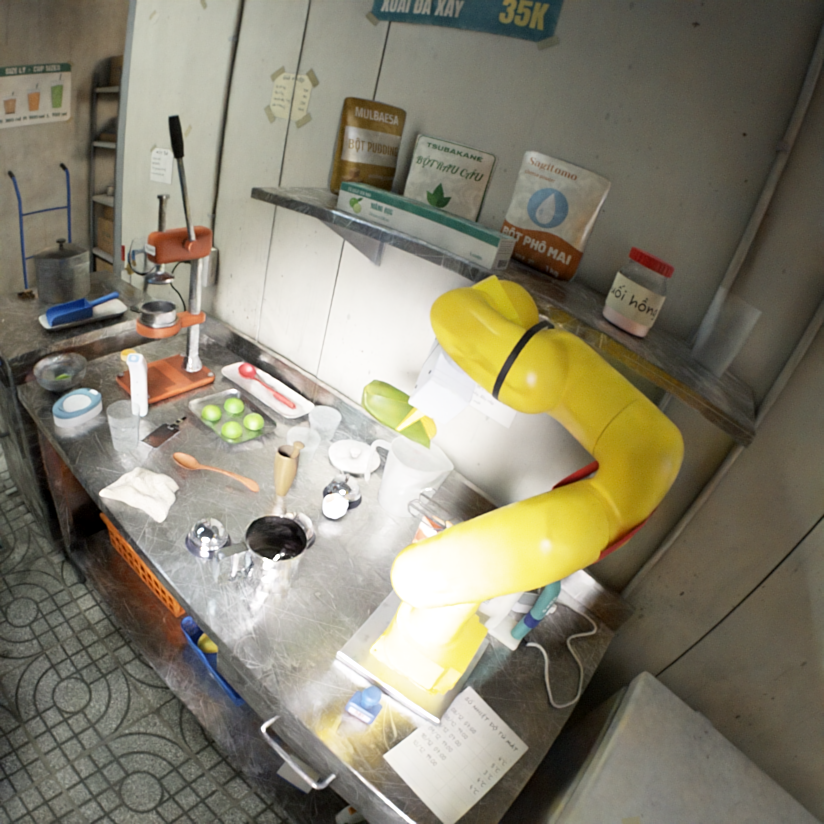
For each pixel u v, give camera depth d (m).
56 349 1.277
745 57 0.341
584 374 0.406
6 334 1.274
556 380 0.410
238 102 1.036
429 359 0.624
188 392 1.265
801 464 0.545
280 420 1.232
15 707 1.380
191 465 1.061
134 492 0.951
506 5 0.529
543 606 0.771
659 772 0.669
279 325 1.317
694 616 0.784
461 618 0.669
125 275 1.805
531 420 0.917
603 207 0.630
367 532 1.002
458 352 0.478
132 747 1.381
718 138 0.439
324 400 1.261
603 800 0.633
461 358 0.478
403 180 0.866
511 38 0.564
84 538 1.819
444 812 0.613
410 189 0.732
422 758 0.674
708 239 0.530
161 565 0.865
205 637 1.453
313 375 1.308
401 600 0.867
